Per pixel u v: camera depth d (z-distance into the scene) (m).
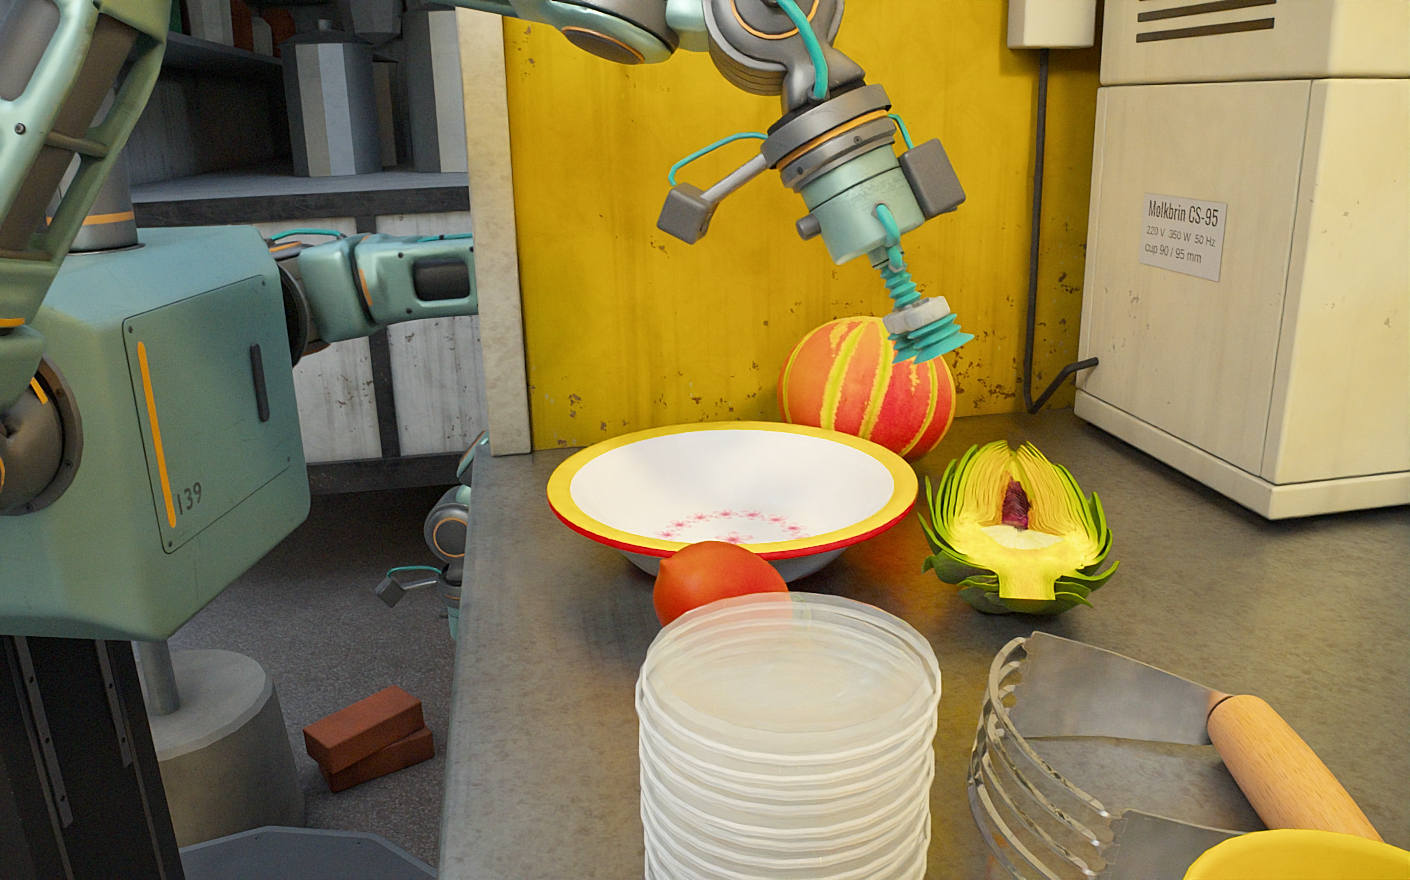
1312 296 0.573
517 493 0.717
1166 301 0.701
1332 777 0.345
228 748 1.428
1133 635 0.500
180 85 3.247
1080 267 0.845
